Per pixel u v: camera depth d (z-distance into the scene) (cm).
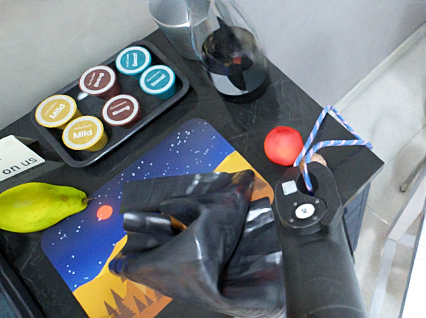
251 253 51.1
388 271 123.1
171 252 42.3
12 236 53.4
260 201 54.0
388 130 157.9
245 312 44.6
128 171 56.4
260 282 47.2
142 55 60.6
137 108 56.9
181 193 54.4
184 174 56.1
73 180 56.3
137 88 61.8
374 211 144.6
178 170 56.3
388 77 168.0
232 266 49.5
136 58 60.4
